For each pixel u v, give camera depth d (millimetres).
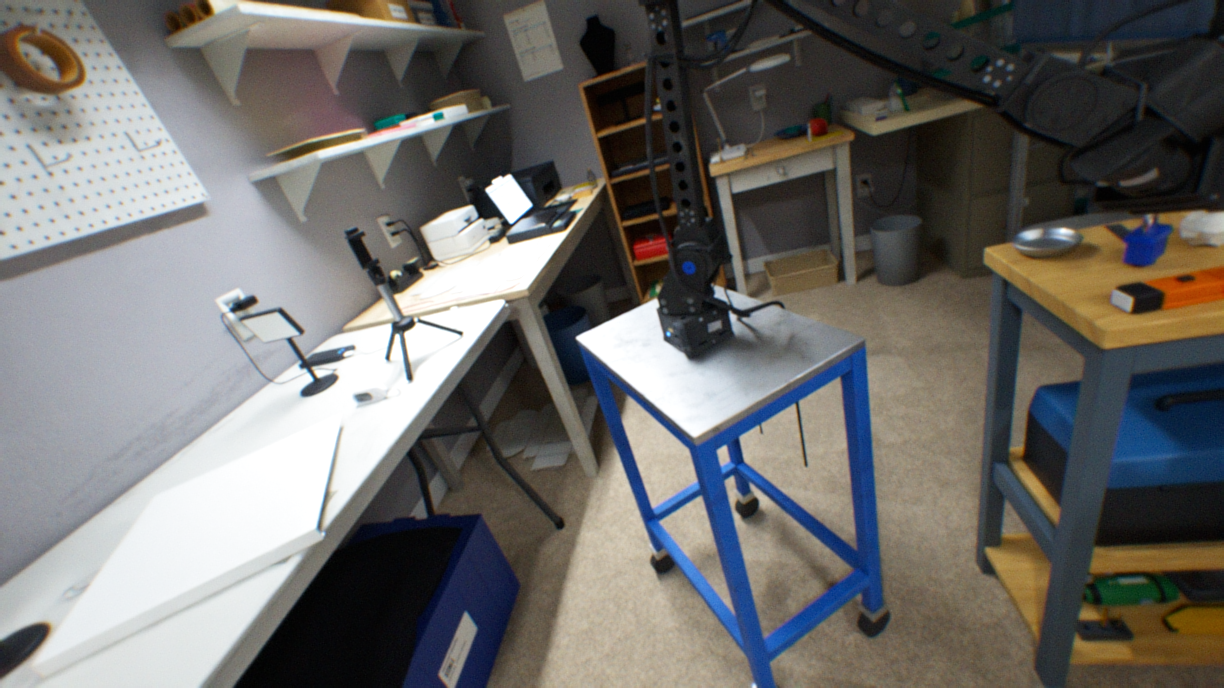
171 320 1105
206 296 1186
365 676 928
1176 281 562
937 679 954
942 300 2063
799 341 773
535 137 2673
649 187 2682
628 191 2710
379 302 1697
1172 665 877
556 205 2280
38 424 877
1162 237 618
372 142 1489
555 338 2189
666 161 2361
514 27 2429
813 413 1693
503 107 2479
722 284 2603
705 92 2382
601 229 2869
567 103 2565
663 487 1593
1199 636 831
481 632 1208
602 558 1420
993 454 940
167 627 605
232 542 682
